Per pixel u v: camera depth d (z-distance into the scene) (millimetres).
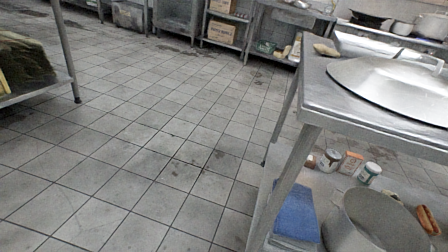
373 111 432
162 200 1111
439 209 1174
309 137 465
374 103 469
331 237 824
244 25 3324
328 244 836
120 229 957
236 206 1172
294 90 1153
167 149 1412
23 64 1317
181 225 1027
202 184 1244
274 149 1305
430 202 1204
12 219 915
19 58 1303
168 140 1483
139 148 1369
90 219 967
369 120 395
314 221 787
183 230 1009
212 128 1694
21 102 1495
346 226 758
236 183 1300
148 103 1793
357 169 1309
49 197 1011
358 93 477
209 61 2862
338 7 2864
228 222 1087
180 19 3315
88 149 1280
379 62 539
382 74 492
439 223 1093
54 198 1012
